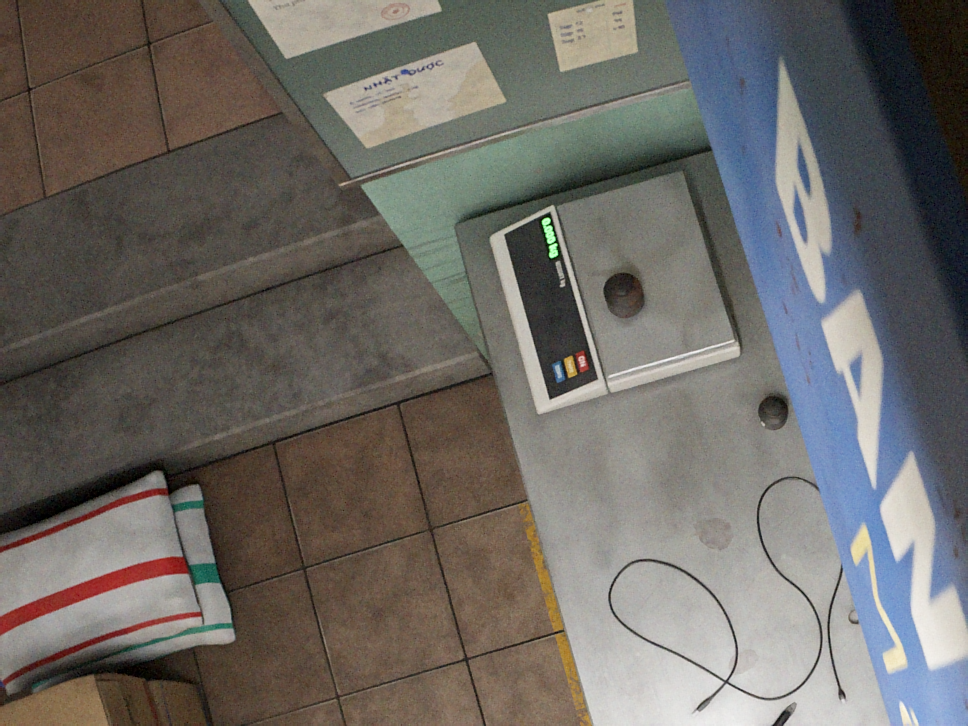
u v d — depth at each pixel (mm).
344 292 2723
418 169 1824
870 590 471
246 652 2824
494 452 2853
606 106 1767
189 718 2699
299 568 2837
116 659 2706
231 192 2585
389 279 2725
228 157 2590
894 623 431
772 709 1950
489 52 1546
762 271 506
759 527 1962
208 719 2801
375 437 2855
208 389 2709
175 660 2822
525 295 1947
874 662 530
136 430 2704
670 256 1913
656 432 1976
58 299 2570
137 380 2711
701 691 1951
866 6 230
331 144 1647
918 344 261
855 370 352
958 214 227
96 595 2534
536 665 2823
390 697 2819
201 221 2581
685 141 1995
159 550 2573
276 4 1306
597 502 1969
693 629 1957
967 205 228
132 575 2545
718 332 1905
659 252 1913
